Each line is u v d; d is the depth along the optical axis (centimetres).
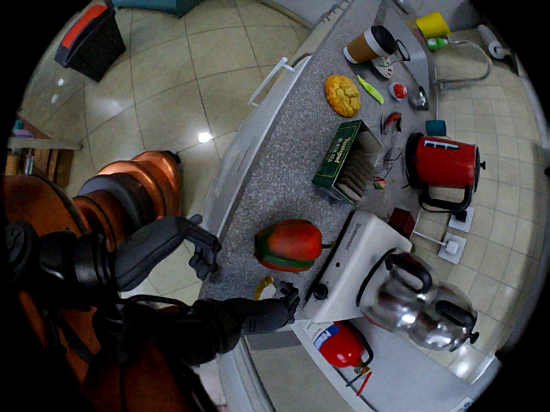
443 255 35.4
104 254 7.4
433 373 17.0
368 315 26.4
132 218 37.9
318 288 29.3
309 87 24.2
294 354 129.0
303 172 27.0
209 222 44.6
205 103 91.7
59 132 41.5
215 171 104.6
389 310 22.3
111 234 27.1
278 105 29.4
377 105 31.0
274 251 20.7
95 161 66.5
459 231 33.2
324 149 27.6
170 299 11.7
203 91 89.0
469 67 26.2
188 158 95.9
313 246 21.2
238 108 100.9
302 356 128.0
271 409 60.6
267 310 17.3
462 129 36.3
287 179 26.1
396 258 22.1
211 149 100.5
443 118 44.9
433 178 33.4
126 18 36.4
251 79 98.7
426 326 15.7
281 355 124.0
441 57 41.4
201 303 14.1
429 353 23.0
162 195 54.7
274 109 30.5
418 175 37.4
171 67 74.7
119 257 8.6
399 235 32.4
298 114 24.6
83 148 58.9
